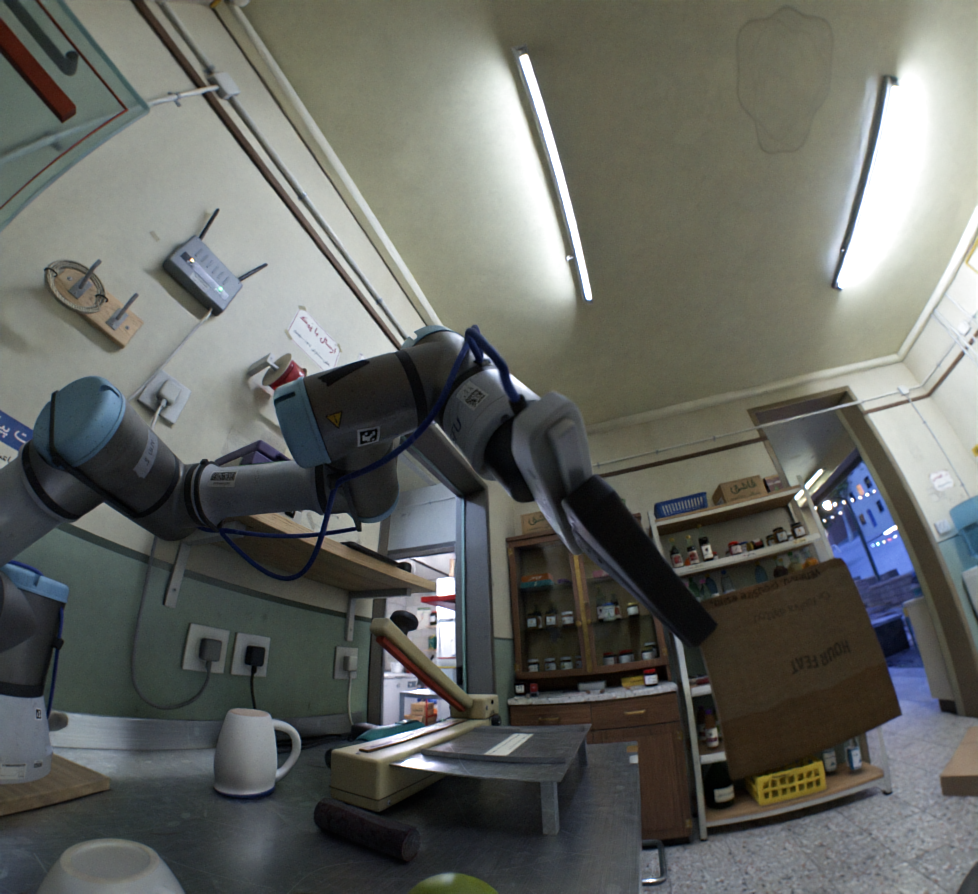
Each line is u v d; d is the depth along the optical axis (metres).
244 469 0.280
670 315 1.878
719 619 0.129
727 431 2.381
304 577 0.750
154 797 0.201
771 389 2.332
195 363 0.580
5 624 0.143
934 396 1.686
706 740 1.347
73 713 0.238
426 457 1.834
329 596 0.815
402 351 0.240
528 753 0.372
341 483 0.244
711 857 0.889
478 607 1.820
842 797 0.920
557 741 0.420
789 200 1.194
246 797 0.267
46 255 0.285
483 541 2.011
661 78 0.859
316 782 0.364
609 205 1.346
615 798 0.316
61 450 0.139
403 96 0.936
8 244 0.222
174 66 0.437
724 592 1.797
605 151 1.138
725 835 1.018
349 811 0.245
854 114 0.763
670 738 1.317
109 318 0.394
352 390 0.211
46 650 0.182
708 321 1.900
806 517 4.250
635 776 0.375
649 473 2.471
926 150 0.745
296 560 0.621
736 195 1.230
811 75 0.698
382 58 0.805
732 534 2.032
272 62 0.715
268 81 0.756
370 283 1.305
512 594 2.147
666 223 1.400
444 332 0.264
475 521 2.097
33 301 0.275
